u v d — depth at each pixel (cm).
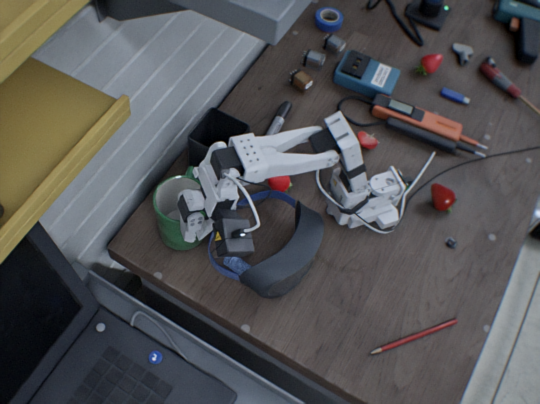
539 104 104.9
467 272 88.2
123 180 88.1
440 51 111.8
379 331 84.0
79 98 46.2
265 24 40.1
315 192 95.9
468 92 106.4
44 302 69.2
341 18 113.9
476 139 100.8
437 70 109.2
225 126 94.2
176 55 83.1
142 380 73.6
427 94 106.2
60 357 74.9
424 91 106.5
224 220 68.8
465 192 95.4
